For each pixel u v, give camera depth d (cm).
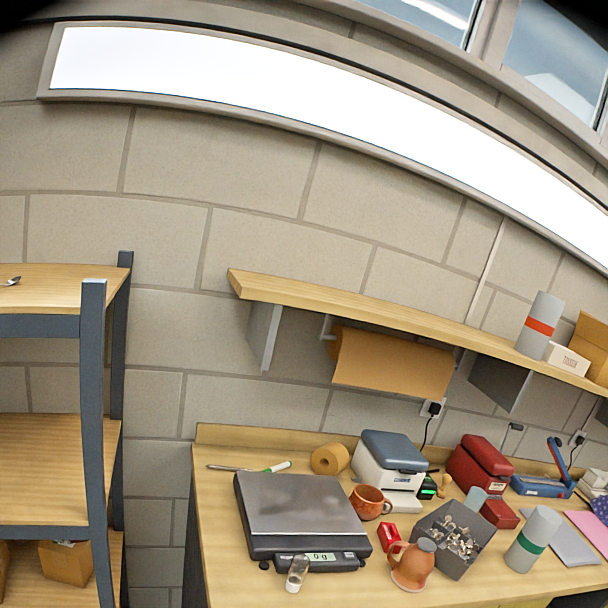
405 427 145.3
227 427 125.0
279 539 95.6
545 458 176.5
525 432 162.5
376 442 124.6
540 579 116.4
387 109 72.0
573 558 128.2
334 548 98.0
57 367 99.4
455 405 144.2
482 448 137.3
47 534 77.8
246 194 84.7
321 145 80.1
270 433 130.5
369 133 75.8
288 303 80.8
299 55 60.1
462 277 112.3
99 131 64.8
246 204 86.4
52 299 55.0
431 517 116.8
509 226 103.1
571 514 154.6
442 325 102.3
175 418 120.4
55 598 109.4
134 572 155.7
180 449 127.7
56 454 92.7
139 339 102.0
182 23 50.8
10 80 47.8
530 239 107.0
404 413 141.2
